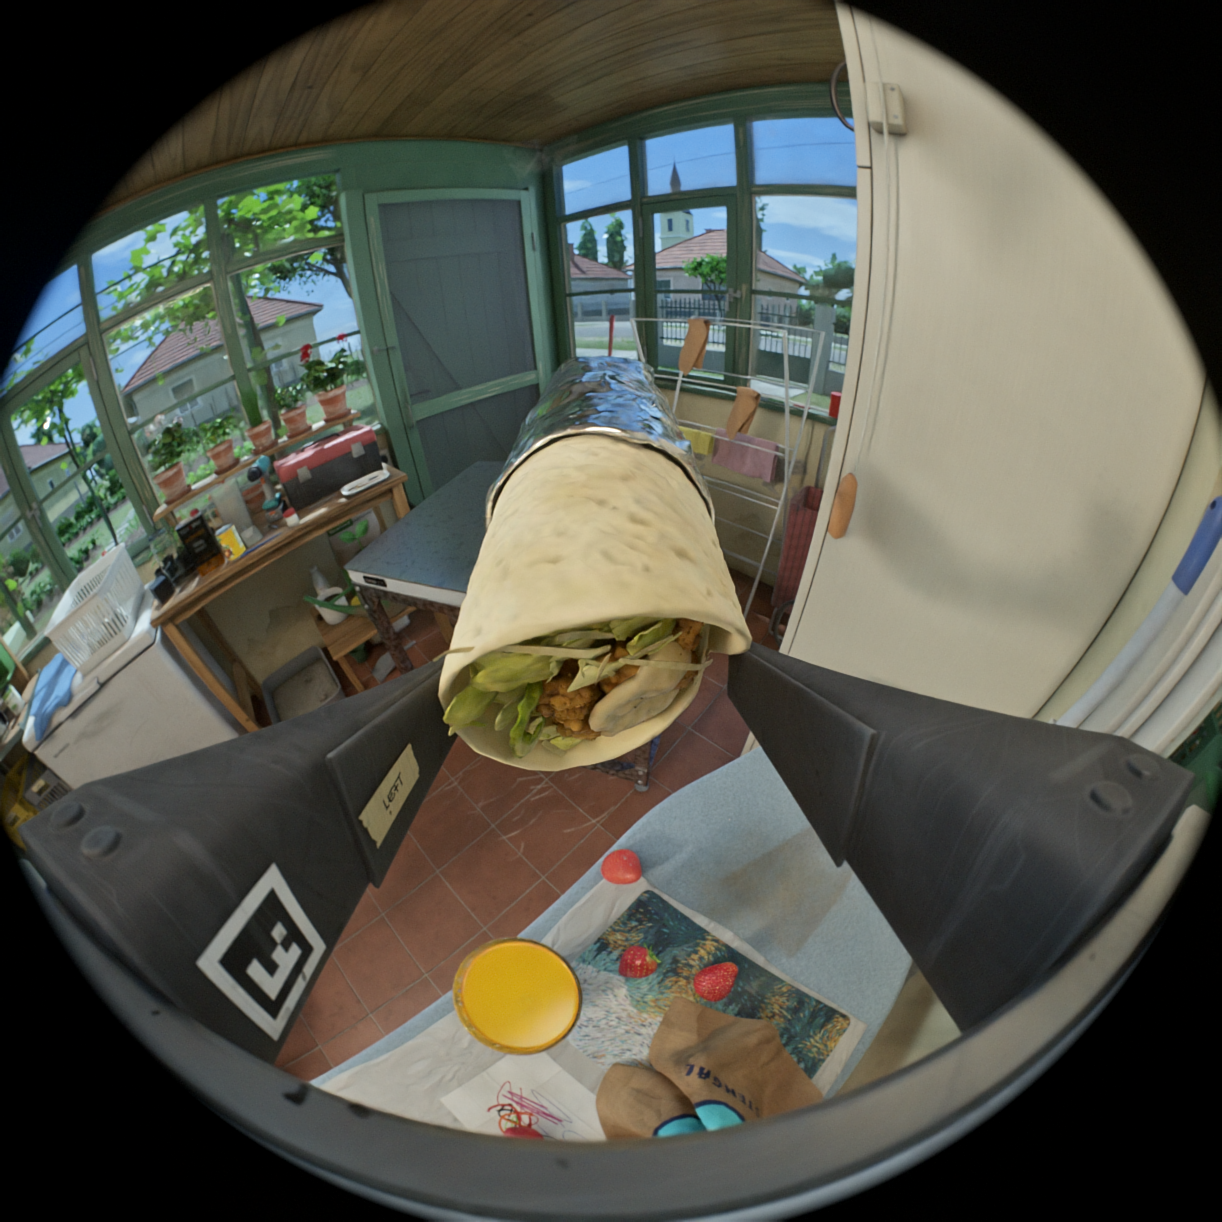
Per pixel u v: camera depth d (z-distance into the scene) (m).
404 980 0.818
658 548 0.066
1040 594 0.347
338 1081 0.174
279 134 0.549
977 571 0.409
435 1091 0.192
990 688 0.450
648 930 0.339
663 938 0.331
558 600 0.056
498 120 1.025
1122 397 0.171
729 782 0.468
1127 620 0.230
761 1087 0.190
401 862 1.125
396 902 1.016
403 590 1.022
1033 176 0.108
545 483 0.083
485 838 1.210
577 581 0.058
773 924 0.330
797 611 0.666
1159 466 0.159
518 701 0.082
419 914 0.993
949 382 0.331
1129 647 0.190
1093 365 0.185
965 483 0.375
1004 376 0.277
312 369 1.210
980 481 0.359
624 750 0.106
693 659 0.094
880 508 0.478
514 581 0.062
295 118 0.504
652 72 0.700
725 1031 0.235
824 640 0.651
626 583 0.058
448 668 0.062
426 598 1.004
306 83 0.349
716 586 0.071
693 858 0.399
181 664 0.974
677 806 0.450
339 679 1.759
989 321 0.257
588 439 0.093
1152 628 0.161
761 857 0.390
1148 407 0.146
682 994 0.283
